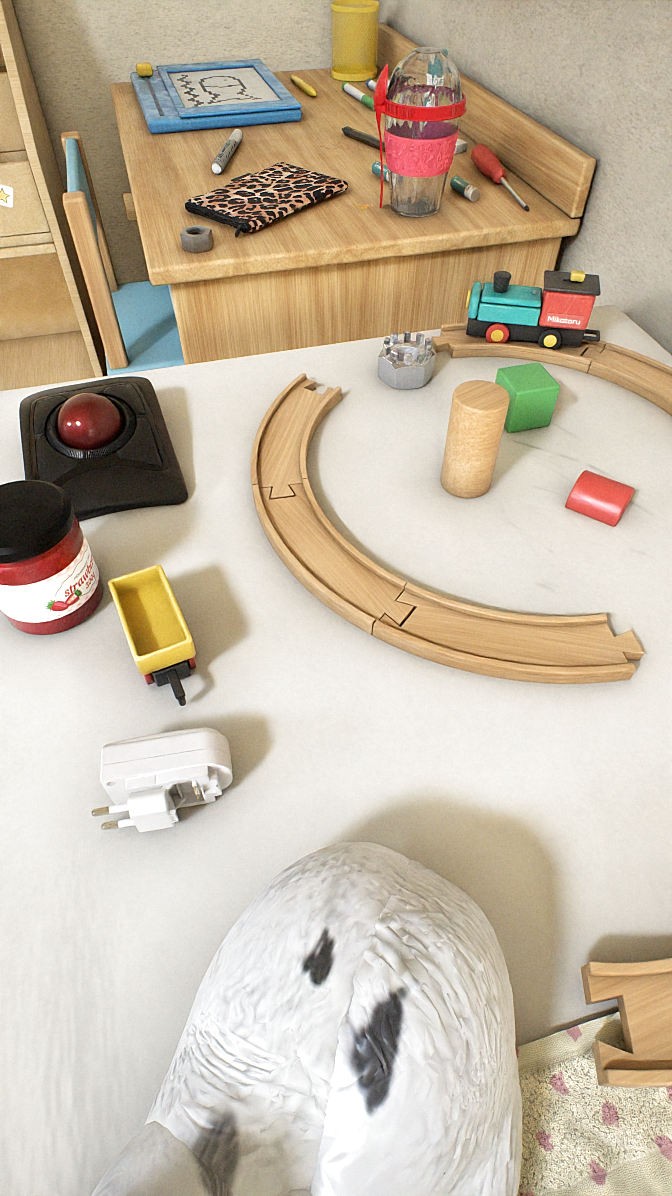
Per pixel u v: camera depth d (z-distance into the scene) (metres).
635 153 0.682
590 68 0.720
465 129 0.965
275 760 0.377
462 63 0.976
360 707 0.399
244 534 0.494
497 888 0.332
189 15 1.163
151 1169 0.202
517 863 0.340
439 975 0.233
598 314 0.710
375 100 0.705
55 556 0.393
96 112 1.228
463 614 0.435
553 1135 0.267
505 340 0.646
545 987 0.304
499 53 0.880
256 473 0.521
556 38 0.764
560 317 0.617
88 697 0.403
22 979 0.306
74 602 0.422
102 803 0.360
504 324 0.640
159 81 1.102
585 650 0.416
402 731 0.389
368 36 1.173
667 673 0.415
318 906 0.254
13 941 0.316
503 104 0.865
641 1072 0.268
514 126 0.844
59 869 0.338
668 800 0.361
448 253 0.779
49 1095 0.279
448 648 0.412
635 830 0.351
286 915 0.254
